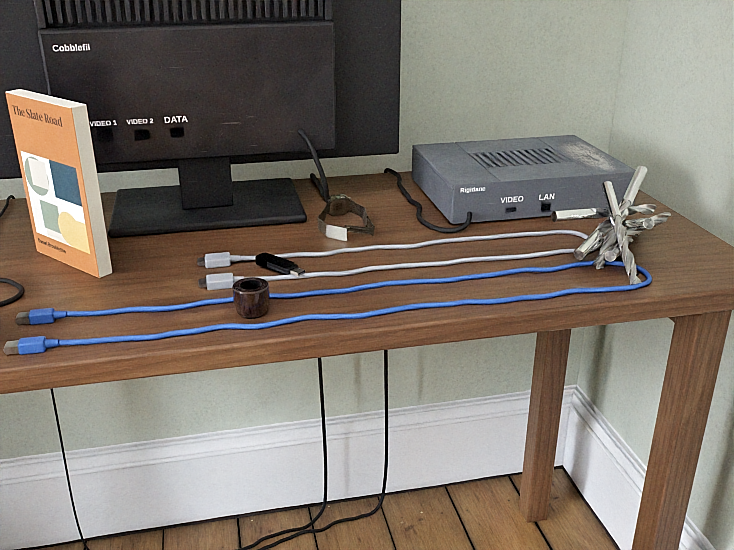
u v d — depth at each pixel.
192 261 0.937
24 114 0.871
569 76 1.340
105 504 1.475
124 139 0.997
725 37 1.079
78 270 0.914
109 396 1.405
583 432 1.575
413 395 1.552
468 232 1.021
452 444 1.599
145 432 1.453
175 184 1.269
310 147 1.027
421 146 1.181
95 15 0.956
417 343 0.805
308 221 1.057
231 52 0.980
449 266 0.924
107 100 0.972
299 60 1.003
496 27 1.276
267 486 1.540
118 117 0.984
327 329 0.786
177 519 1.526
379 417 1.542
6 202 1.100
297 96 1.022
